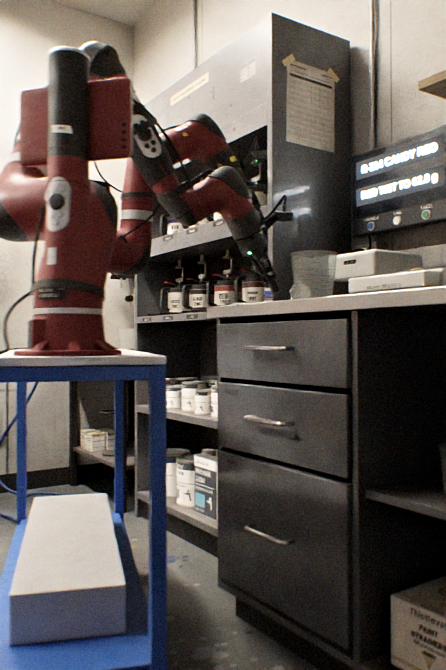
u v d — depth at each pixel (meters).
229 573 1.754
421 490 1.351
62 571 1.336
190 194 1.506
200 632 1.731
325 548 1.425
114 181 3.707
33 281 1.245
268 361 1.607
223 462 1.782
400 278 1.311
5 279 3.349
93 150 1.250
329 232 2.159
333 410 1.405
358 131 2.217
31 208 1.286
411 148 1.894
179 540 2.528
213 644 1.663
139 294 2.876
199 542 2.431
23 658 1.166
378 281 1.362
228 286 2.486
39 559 1.410
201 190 1.514
